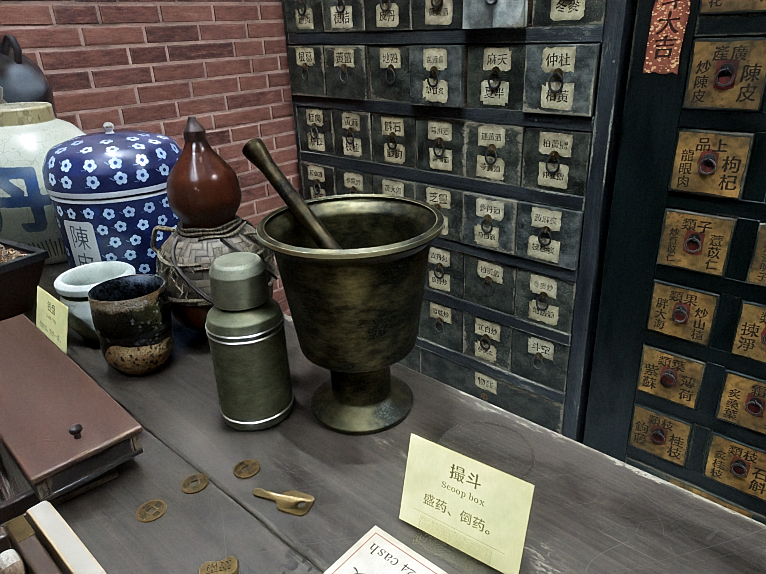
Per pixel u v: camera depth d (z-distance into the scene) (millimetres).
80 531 474
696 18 1072
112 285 692
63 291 717
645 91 1166
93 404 543
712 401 1278
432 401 615
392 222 593
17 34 1305
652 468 1426
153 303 653
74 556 331
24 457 480
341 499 493
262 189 1889
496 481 416
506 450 541
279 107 1862
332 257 460
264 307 551
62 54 1378
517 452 539
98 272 788
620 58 1182
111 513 490
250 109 1785
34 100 1103
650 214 1236
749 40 1026
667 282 1257
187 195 675
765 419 1213
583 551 438
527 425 573
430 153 1568
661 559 430
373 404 582
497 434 563
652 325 1307
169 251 703
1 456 552
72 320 732
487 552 425
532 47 1270
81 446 489
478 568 428
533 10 1262
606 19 1171
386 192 1713
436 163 1565
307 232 566
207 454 552
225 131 1740
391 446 552
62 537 344
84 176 758
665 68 1128
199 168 676
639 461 1448
